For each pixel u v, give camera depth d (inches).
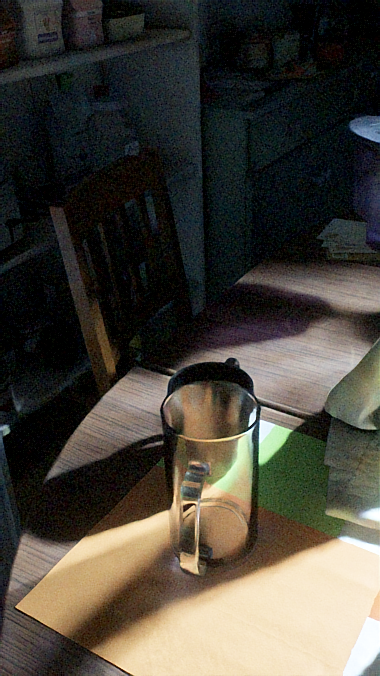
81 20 52.04
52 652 21.93
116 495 27.91
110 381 50.29
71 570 24.61
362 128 36.89
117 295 53.52
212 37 86.96
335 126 83.77
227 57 84.98
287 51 79.08
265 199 71.62
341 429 30.35
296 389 33.92
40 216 57.02
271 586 23.73
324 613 22.73
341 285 43.63
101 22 54.28
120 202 52.83
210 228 72.74
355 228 51.12
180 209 71.35
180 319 63.17
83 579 24.25
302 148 76.27
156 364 36.36
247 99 66.37
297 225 80.71
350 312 40.52
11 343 57.39
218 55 89.22
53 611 23.20
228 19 89.21
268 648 21.69
